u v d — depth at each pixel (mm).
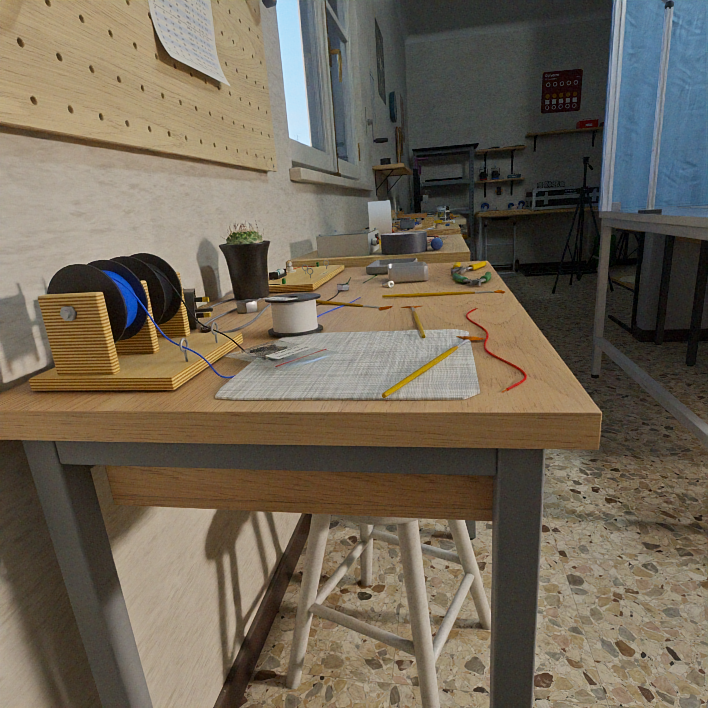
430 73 5808
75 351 435
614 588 1148
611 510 1430
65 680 531
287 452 397
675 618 1055
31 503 493
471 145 5539
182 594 768
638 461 1676
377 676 976
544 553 1278
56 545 474
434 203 6240
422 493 427
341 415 356
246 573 1012
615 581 1168
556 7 5132
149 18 662
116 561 617
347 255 1302
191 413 378
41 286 510
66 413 398
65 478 449
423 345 499
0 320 462
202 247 853
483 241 6278
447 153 6020
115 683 521
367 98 2774
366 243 1284
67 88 515
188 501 474
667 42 1634
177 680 749
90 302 417
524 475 368
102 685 526
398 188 4587
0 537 457
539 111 5734
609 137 2129
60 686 524
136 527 659
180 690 757
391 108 3901
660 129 1709
